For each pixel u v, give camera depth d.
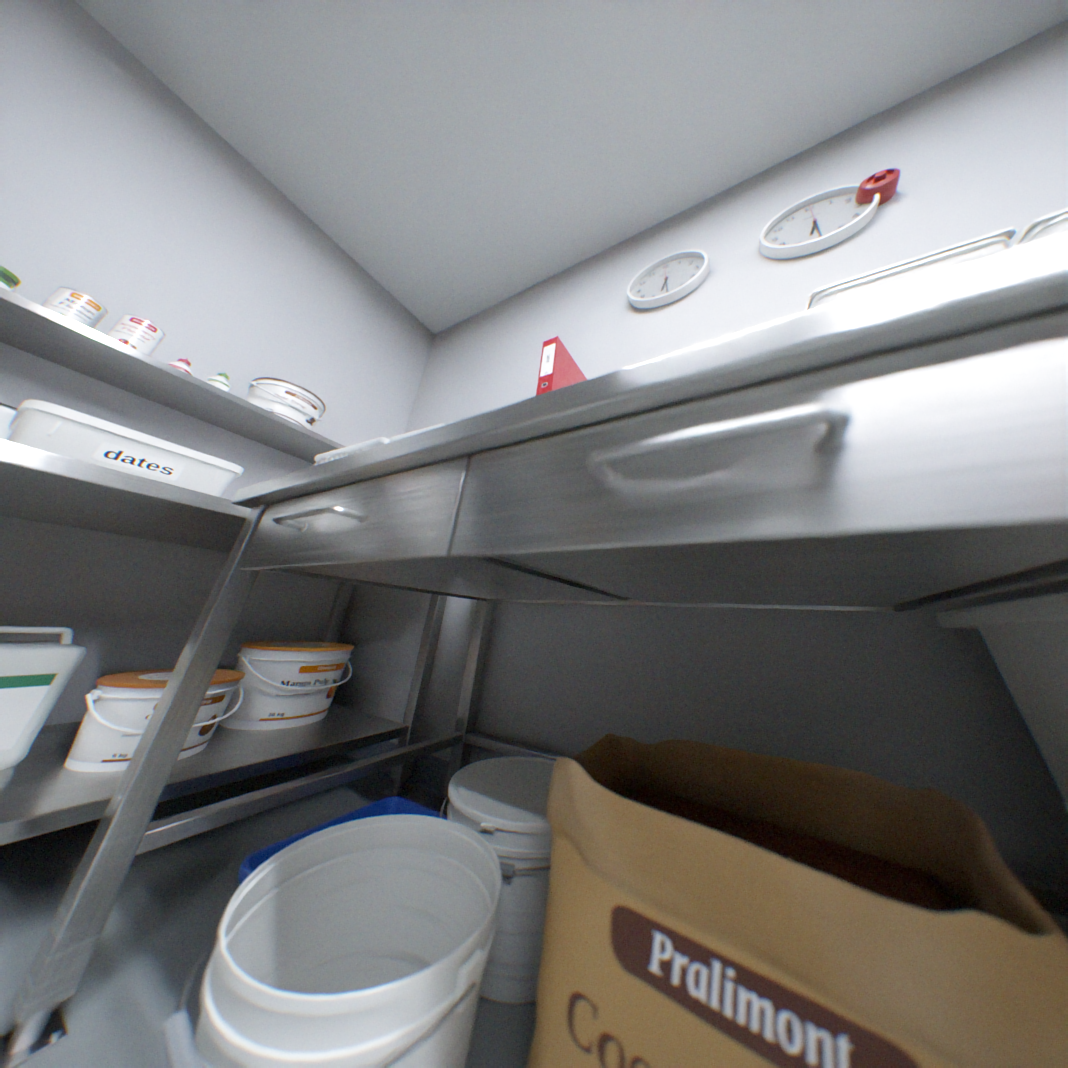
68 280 1.000
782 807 0.437
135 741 0.669
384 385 1.882
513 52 1.130
